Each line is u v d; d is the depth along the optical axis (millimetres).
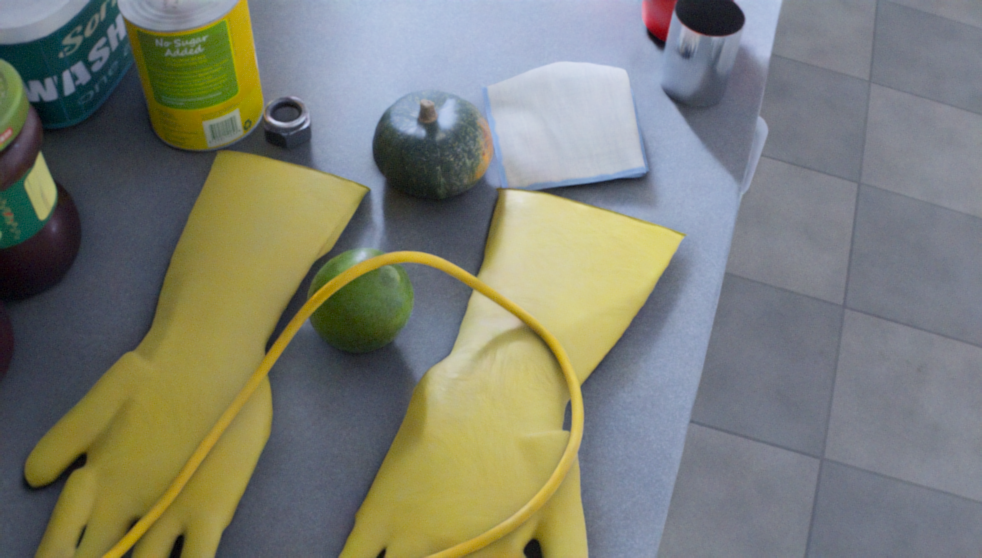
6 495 499
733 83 710
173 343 537
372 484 503
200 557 471
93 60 632
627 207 636
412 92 622
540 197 620
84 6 596
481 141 607
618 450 537
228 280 565
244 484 497
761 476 1538
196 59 583
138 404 512
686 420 550
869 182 1914
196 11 573
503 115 659
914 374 1662
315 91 681
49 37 586
